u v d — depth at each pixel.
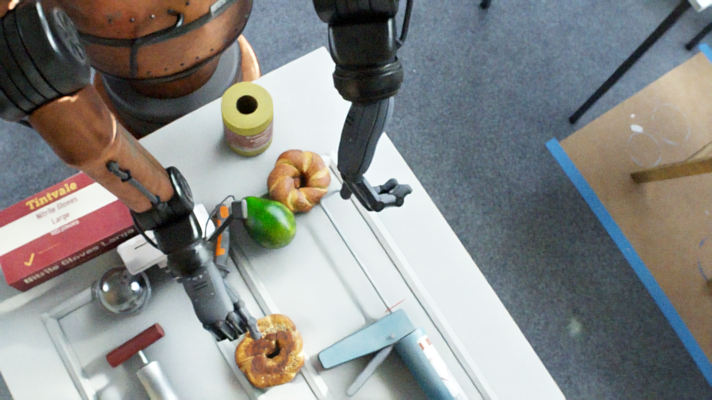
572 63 2.134
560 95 2.085
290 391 0.955
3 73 0.490
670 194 2.023
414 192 1.083
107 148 0.595
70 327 0.939
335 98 1.120
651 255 1.943
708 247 1.981
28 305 0.940
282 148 1.078
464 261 1.056
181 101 1.246
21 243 0.905
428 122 1.985
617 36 2.203
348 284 1.019
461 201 1.915
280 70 1.124
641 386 1.805
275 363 0.933
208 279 0.807
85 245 0.918
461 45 2.094
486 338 1.020
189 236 0.790
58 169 1.784
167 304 0.971
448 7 2.137
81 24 0.849
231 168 1.055
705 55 2.239
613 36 2.200
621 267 1.917
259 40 2.001
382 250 1.044
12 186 1.749
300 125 1.095
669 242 1.967
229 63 1.286
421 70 2.042
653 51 2.207
